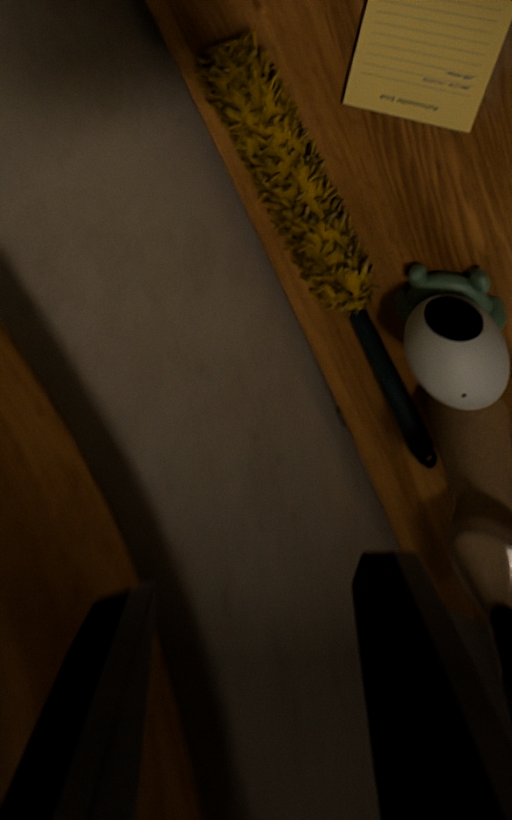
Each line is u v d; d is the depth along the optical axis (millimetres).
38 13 370
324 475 577
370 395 589
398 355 558
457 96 426
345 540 584
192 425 401
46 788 58
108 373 340
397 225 496
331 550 552
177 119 496
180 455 382
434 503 624
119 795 65
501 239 477
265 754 417
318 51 446
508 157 445
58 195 341
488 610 438
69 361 316
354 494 634
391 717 61
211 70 430
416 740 57
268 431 496
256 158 458
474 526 443
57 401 303
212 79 440
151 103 464
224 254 508
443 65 419
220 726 382
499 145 443
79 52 397
